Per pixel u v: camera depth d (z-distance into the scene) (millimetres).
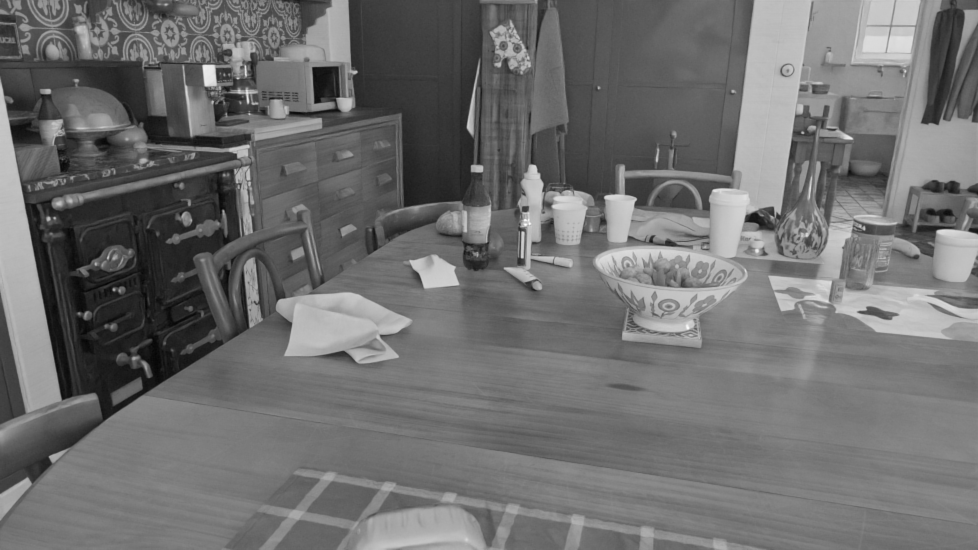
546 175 4121
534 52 3887
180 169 2335
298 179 3161
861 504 767
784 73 3995
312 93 3589
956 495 786
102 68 2620
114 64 2666
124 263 2128
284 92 3627
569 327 1249
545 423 924
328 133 3369
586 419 936
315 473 804
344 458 837
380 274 1526
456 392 1004
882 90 7775
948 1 5003
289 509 741
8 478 1880
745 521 736
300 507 744
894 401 999
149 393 986
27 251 1856
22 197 1828
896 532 723
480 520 728
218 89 2638
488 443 874
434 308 1330
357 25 4666
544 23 3903
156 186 2270
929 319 1316
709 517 741
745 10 4009
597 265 1199
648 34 4197
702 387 1032
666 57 4206
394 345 1160
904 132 5337
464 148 4700
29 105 2353
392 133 4064
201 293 2515
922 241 4985
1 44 2252
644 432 906
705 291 1091
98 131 2248
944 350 1178
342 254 3633
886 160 7964
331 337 1156
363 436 885
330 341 1155
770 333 1237
